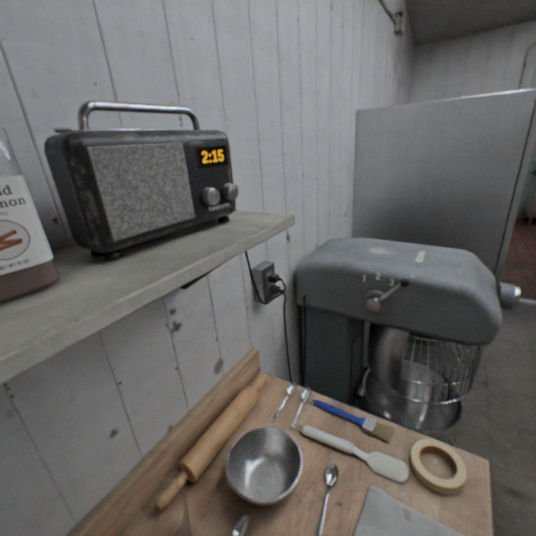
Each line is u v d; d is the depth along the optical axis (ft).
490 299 2.756
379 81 5.941
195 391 2.527
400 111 4.672
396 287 2.856
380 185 5.218
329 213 4.628
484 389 6.393
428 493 2.057
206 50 2.096
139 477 2.027
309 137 3.662
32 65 1.292
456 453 2.221
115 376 1.857
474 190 4.534
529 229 16.055
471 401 6.132
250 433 2.351
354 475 2.199
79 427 1.707
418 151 4.737
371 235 5.620
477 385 6.505
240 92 2.464
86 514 1.825
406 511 1.957
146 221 1.292
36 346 0.740
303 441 2.476
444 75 8.419
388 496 2.034
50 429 1.574
